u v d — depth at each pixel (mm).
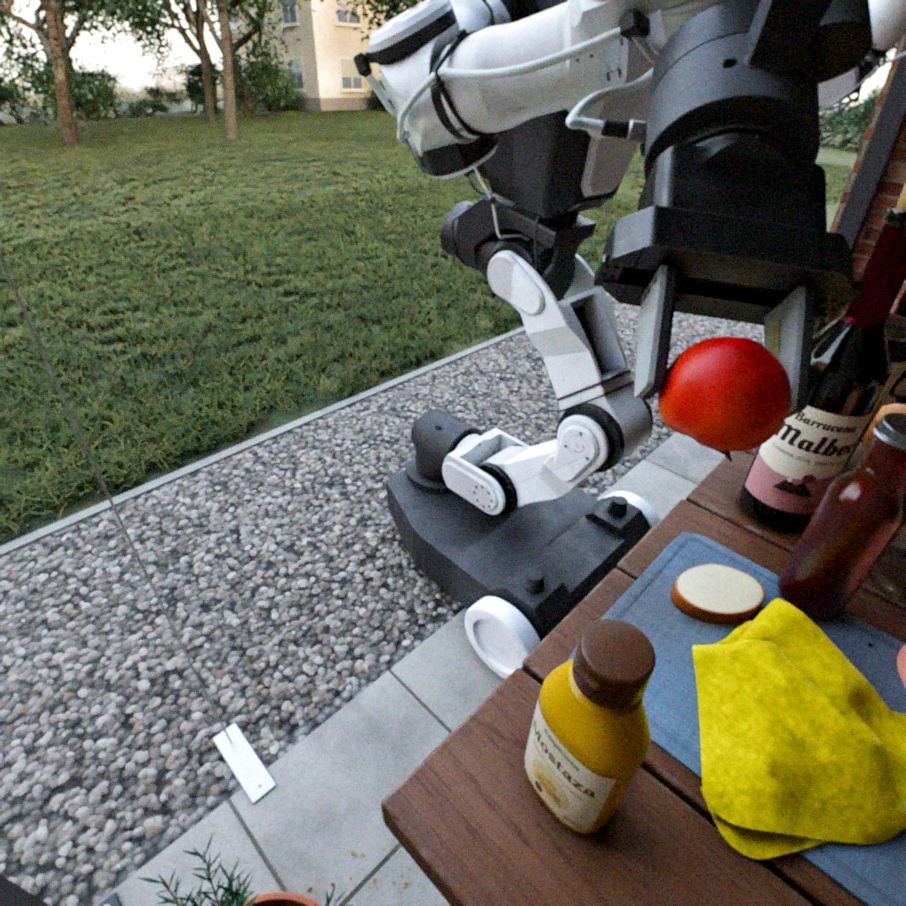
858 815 297
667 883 284
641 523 1338
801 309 241
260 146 10541
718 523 530
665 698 373
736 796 309
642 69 713
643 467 1858
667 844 300
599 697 236
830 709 318
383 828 937
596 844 300
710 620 425
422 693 1156
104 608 1316
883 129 2138
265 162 8403
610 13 299
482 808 315
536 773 309
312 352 2565
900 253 379
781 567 482
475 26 504
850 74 757
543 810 315
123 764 1010
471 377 2391
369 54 452
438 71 389
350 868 885
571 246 939
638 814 313
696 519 534
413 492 1456
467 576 1230
